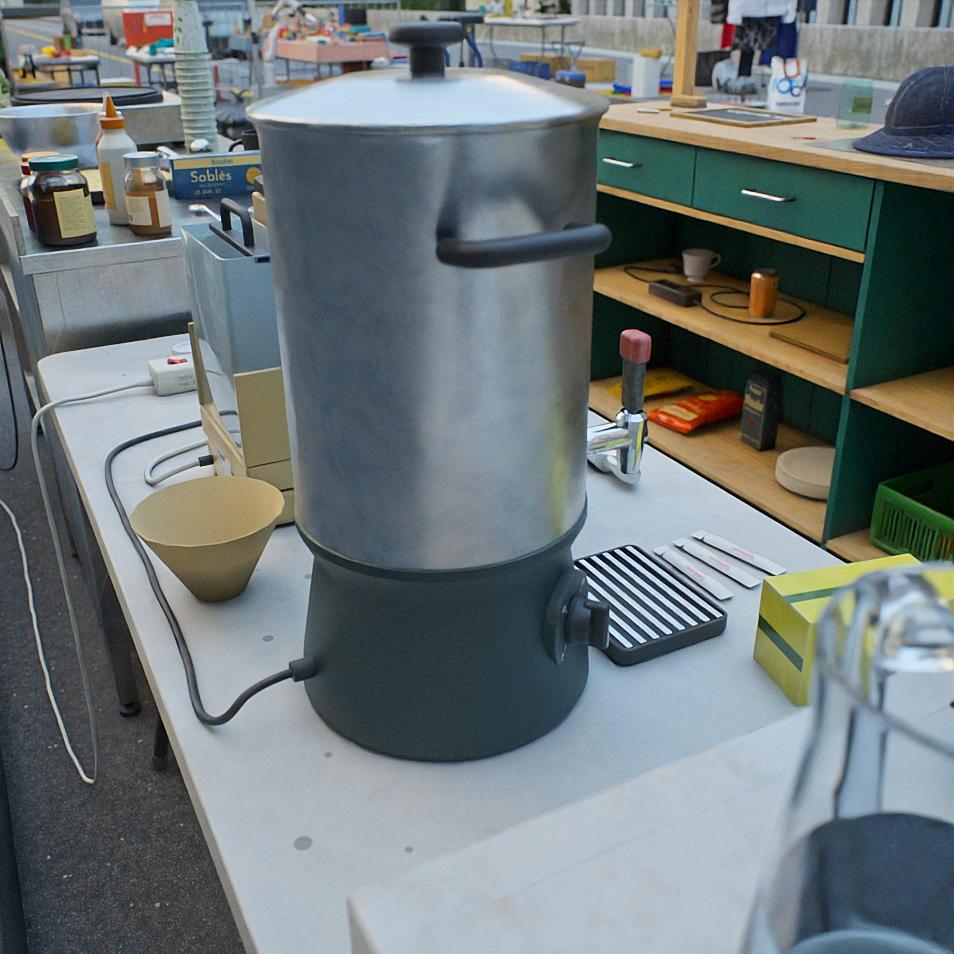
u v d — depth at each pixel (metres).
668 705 0.760
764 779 0.533
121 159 1.646
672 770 0.540
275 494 0.914
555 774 0.695
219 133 8.160
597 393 3.101
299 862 0.628
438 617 0.671
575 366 0.639
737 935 0.446
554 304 0.601
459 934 0.449
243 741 0.731
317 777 0.696
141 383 1.362
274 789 0.686
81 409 1.322
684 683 0.783
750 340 2.409
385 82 0.570
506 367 0.596
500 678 0.692
